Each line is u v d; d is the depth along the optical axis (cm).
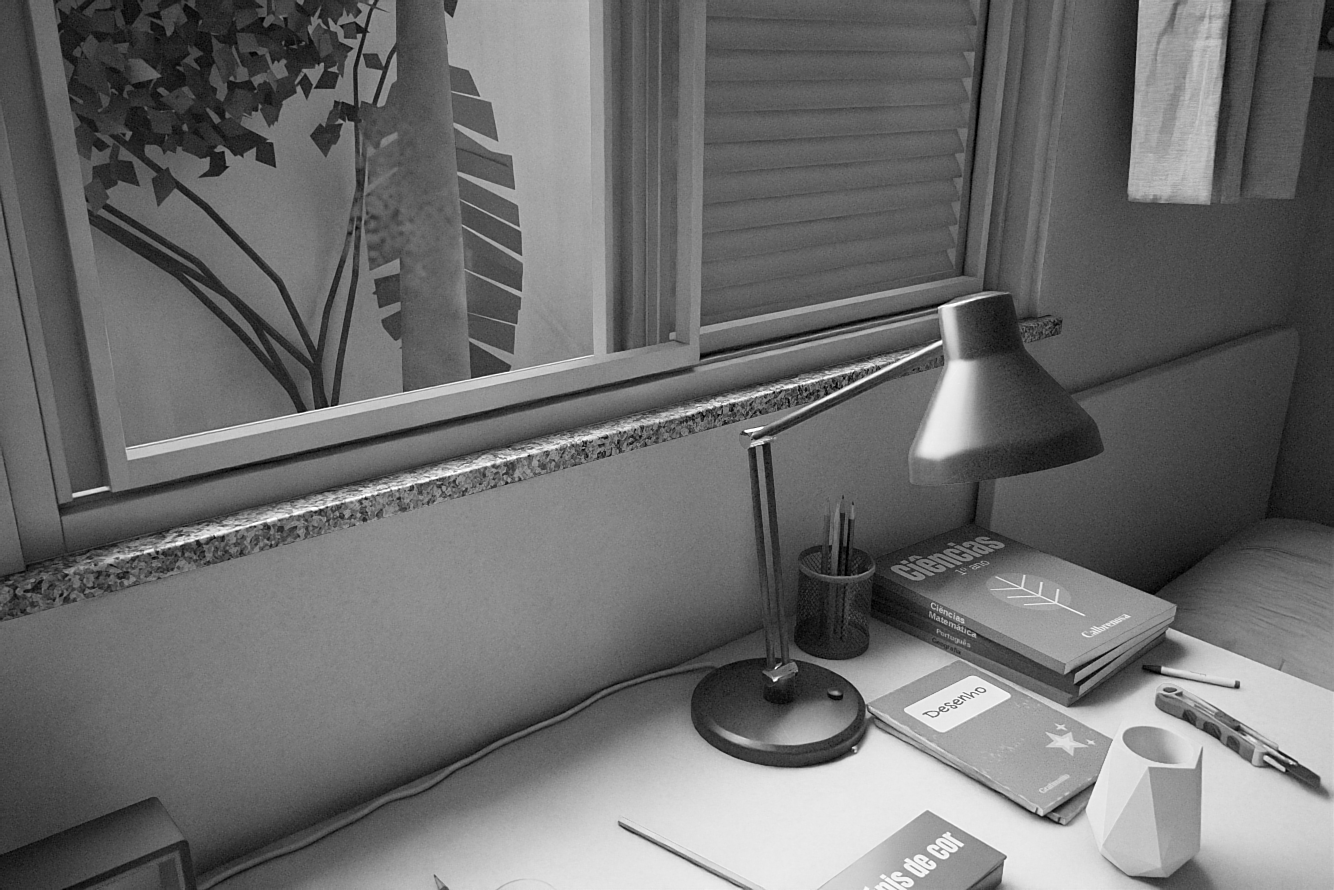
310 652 89.1
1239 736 102.7
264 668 86.8
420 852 89.2
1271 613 149.3
